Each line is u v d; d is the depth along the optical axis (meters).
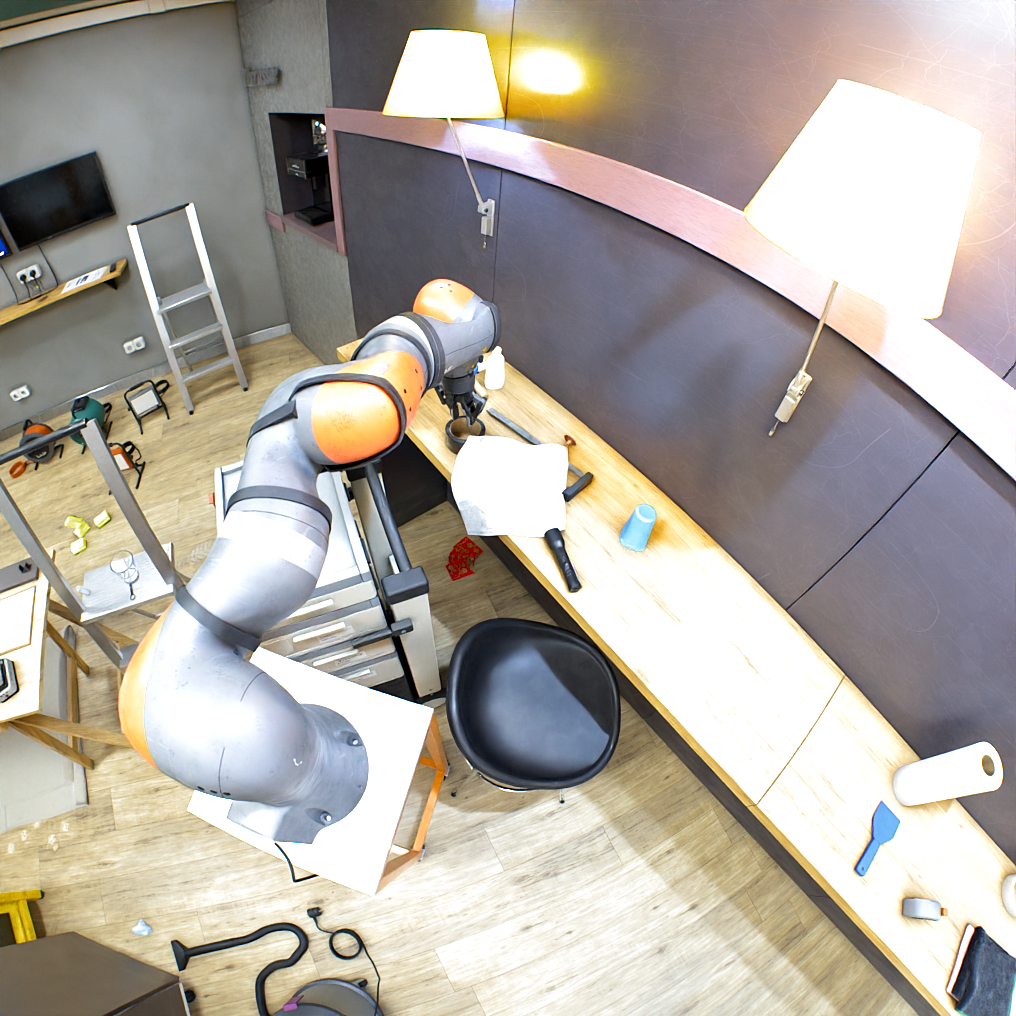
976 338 0.422
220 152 2.081
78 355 2.537
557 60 0.696
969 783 0.526
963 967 0.444
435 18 0.826
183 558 2.125
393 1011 1.070
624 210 0.804
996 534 0.492
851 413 0.655
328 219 2.228
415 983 1.145
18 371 2.322
